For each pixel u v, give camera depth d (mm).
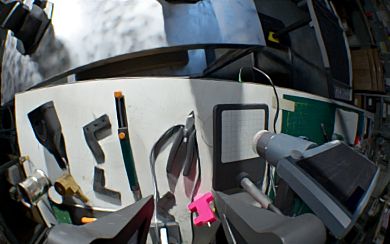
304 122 325
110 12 292
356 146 390
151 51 356
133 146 262
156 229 175
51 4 225
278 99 301
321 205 58
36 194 178
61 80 908
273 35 1031
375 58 667
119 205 274
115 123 251
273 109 302
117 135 255
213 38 351
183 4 323
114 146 256
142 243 66
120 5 293
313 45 1279
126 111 252
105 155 255
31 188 169
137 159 267
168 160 267
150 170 274
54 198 220
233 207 69
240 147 284
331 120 357
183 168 285
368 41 832
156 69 906
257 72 1185
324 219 52
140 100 253
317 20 441
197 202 277
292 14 1170
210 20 342
